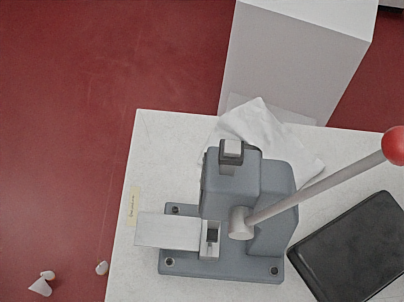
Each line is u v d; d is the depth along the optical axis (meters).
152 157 0.880
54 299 1.589
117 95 2.038
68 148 1.891
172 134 0.908
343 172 0.407
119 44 2.186
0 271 1.623
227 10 2.344
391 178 0.890
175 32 2.245
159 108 2.017
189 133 0.911
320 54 1.313
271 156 0.838
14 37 2.175
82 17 2.262
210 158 0.540
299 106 1.552
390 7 2.397
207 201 0.546
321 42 1.272
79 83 2.058
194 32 2.253
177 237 0.751
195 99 2.052
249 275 0.749
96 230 1.726
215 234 0.697
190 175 0.866
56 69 2.091
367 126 2.040
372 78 2.183
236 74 1.525
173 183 0.856
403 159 0.348
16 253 1.660
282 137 0.878
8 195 1.771
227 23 2.298
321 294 0.746
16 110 1.968
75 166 1.853
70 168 1.847
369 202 0.822
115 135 1.936
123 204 0.829
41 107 1.983
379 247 0.780
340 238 0.785
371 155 0.381
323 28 1.226
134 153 0.882
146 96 2.044
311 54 1.326
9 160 1.847
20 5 2.284
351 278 0.750
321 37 1.256
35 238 1.694
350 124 2.039
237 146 0.487
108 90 2.048
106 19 2.263
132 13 2.294
